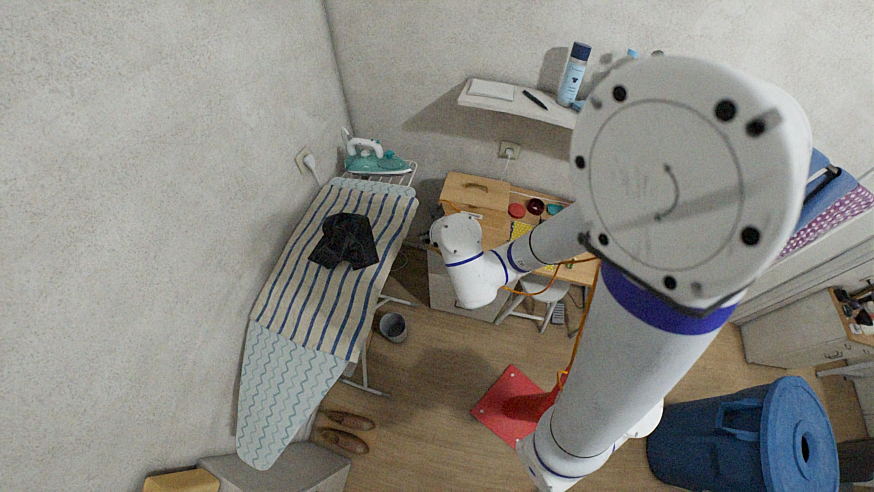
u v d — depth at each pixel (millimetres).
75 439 200
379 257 814
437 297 1459
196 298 534
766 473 408
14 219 125
